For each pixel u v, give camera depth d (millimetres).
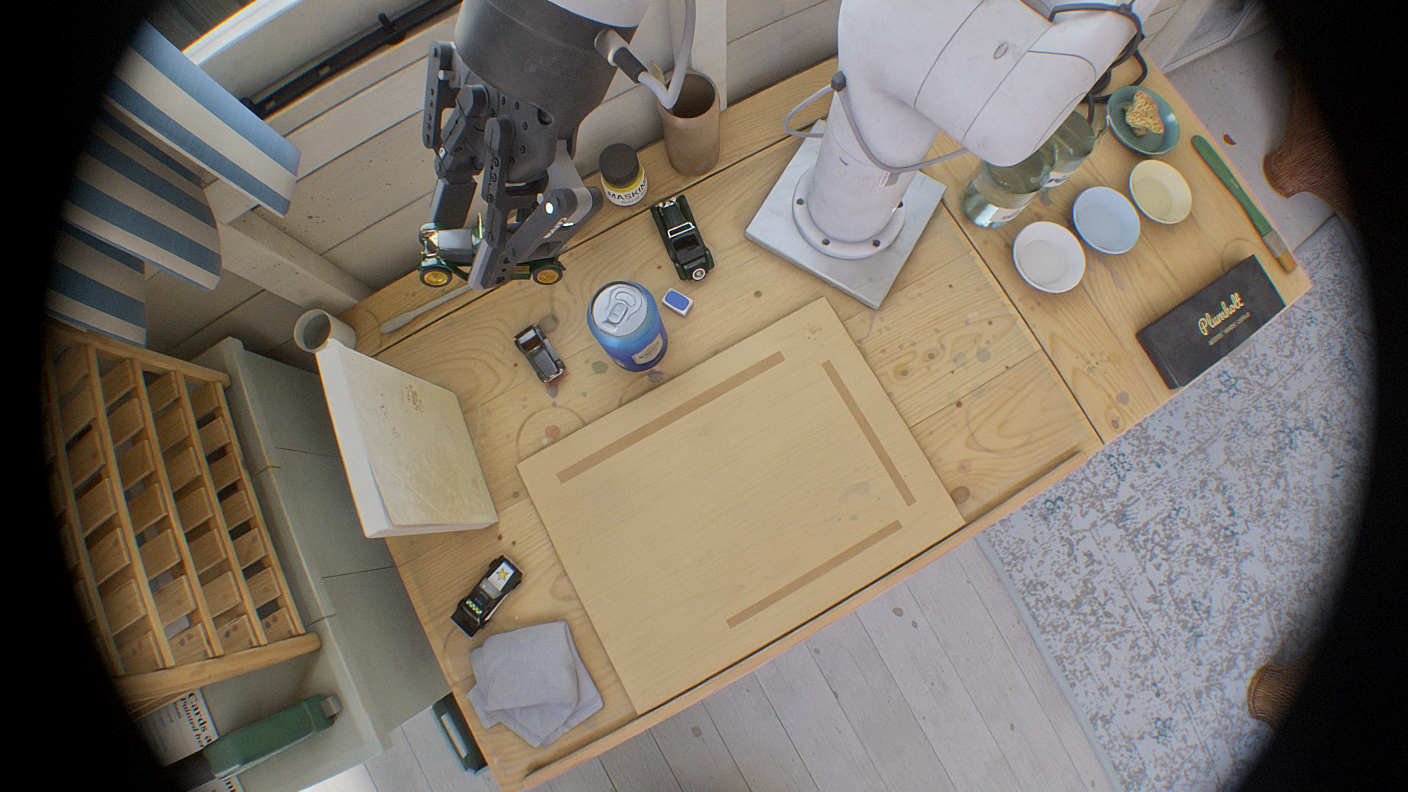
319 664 498
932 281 642
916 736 1202
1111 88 691
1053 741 1186
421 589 588
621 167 617
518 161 276
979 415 609
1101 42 317
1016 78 332
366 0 389
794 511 585
